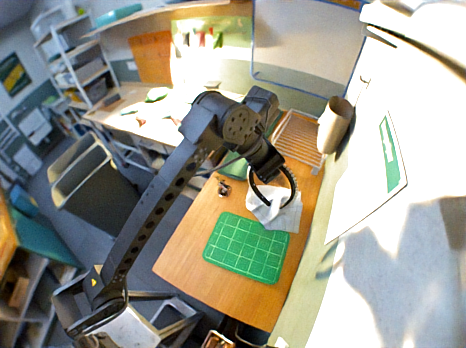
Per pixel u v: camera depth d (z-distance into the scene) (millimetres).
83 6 713
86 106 1437
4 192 846
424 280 99
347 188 413
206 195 763
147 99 1232
